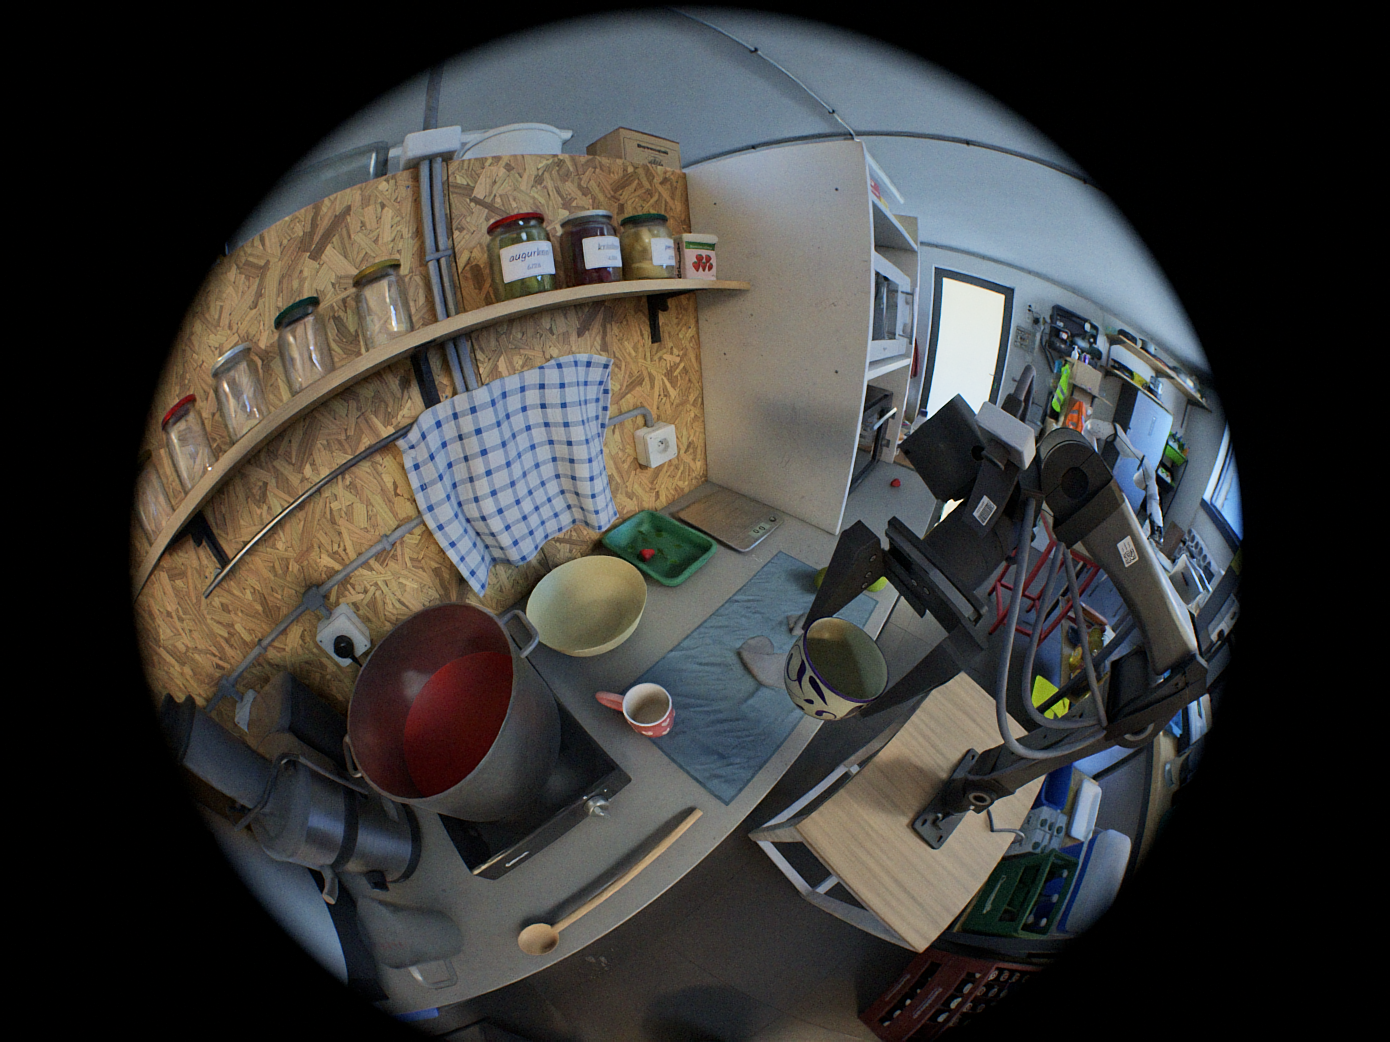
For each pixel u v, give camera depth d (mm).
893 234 469
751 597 670
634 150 445
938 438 194
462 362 398
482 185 235
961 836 280
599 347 579
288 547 279
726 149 980
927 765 399
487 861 259
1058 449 119
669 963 532
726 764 430
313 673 350
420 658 426
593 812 347
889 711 1236
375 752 271
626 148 429
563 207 353
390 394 344
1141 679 80
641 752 453
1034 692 1045
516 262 293
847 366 542
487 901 241
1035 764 184
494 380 430
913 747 430
